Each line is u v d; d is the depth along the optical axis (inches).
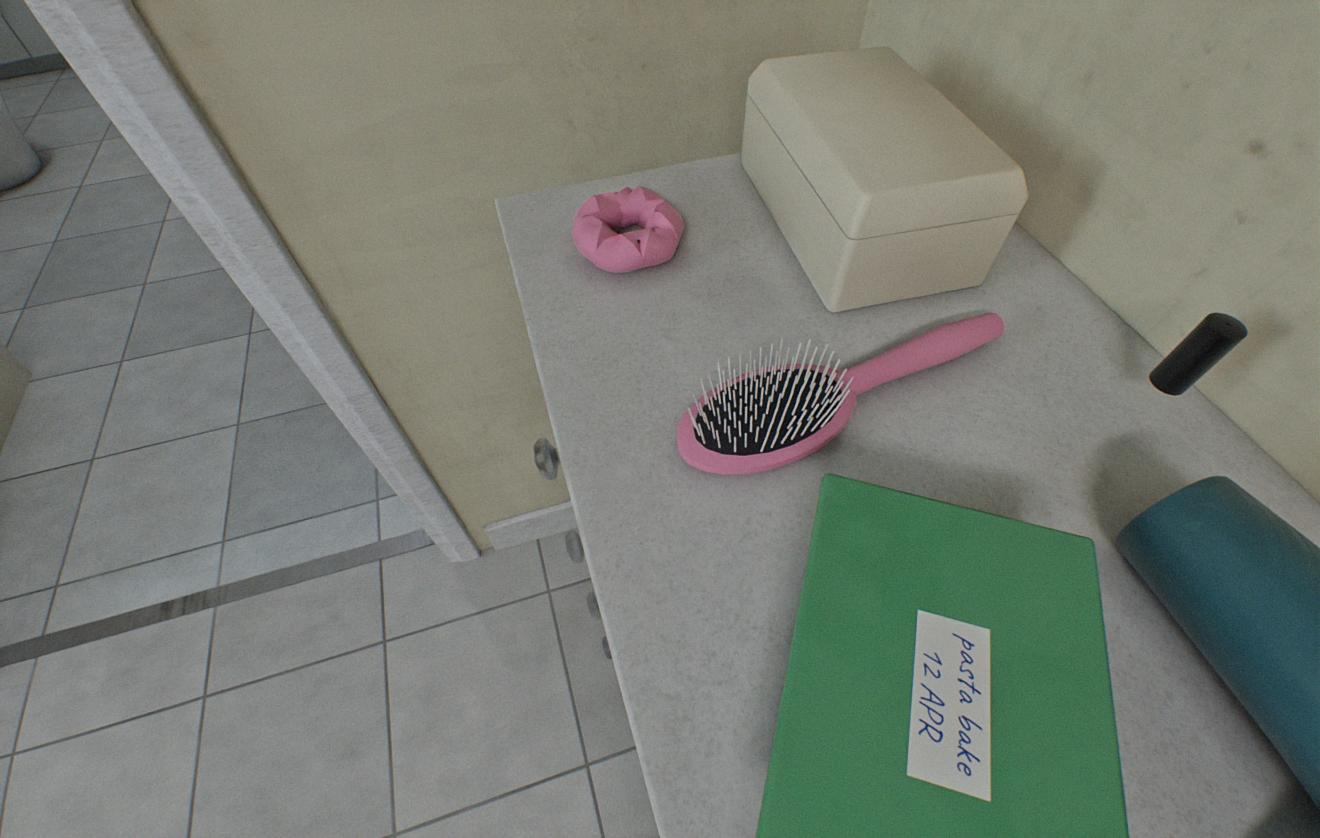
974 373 15.12
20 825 35.30
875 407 14.47
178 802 36.31
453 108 21.15
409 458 34.26
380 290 25.90
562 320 16.22
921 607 9.40
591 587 44.69
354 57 18.98
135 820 35.71
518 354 31.58
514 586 44.71
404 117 20.85
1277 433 13.43
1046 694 8.62
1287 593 9.26
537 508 44.36
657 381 14.95
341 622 43.01
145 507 48.50
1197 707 10.46
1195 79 13.19
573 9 19.95
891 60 17.89
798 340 15.79
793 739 8.29
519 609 43.67
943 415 14.33
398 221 23.74
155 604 43.55
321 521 47.82
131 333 60.34
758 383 13.89
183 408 54.60
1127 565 12.06
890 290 16.16
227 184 20.06
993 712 8.48
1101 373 15.13
